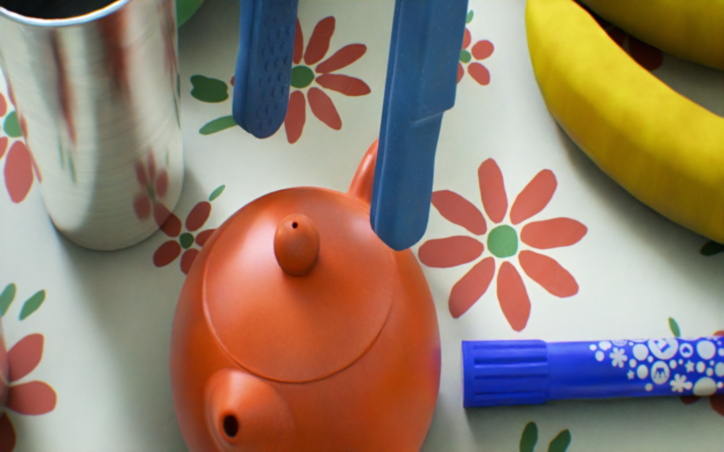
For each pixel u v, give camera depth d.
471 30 0.663
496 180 0.622
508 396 0.558
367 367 0.507
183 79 0.655
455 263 0.602
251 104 0.531
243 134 0.639
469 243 0.606
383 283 0.518
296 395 0.502
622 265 0.598
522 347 0.560
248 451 0.502
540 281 0.596
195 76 0.656
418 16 0.465
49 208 0.611
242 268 0.517
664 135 0.588
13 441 0.568
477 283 0.596
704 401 0.566
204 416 0.516
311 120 0.641
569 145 0.629
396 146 0.483
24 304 0.599
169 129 0.591
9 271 0.608
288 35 0.532
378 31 0.665
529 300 0.592
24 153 0.638
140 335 0.590
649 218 0.609
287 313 0.507
